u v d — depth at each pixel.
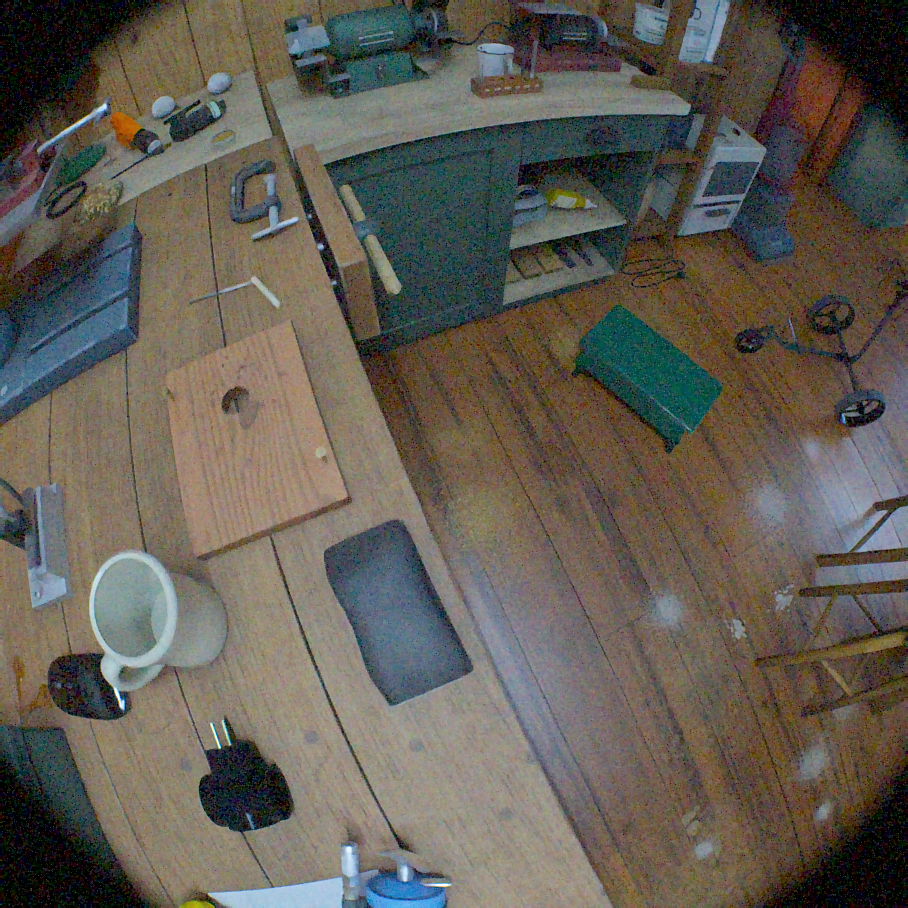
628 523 1.320
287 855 0.274
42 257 0.542
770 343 1.594
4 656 0.312
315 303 0.475
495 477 1.368
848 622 1.178
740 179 1.463
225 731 0.302
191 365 0.427
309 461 0.390
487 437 1.415
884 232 2.079
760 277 1.738
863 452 1.422
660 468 1.386
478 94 0.837
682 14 0.758
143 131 0.667
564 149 0.988
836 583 1.233
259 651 0.344
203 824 0.277
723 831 0.942
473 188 1.025
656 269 1.708
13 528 0.297
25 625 0.329
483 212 1.107
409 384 1.479
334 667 0.342
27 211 0.266
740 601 1.226
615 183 1.325
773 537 1.300
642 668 1.161
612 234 1.474
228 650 0.342
